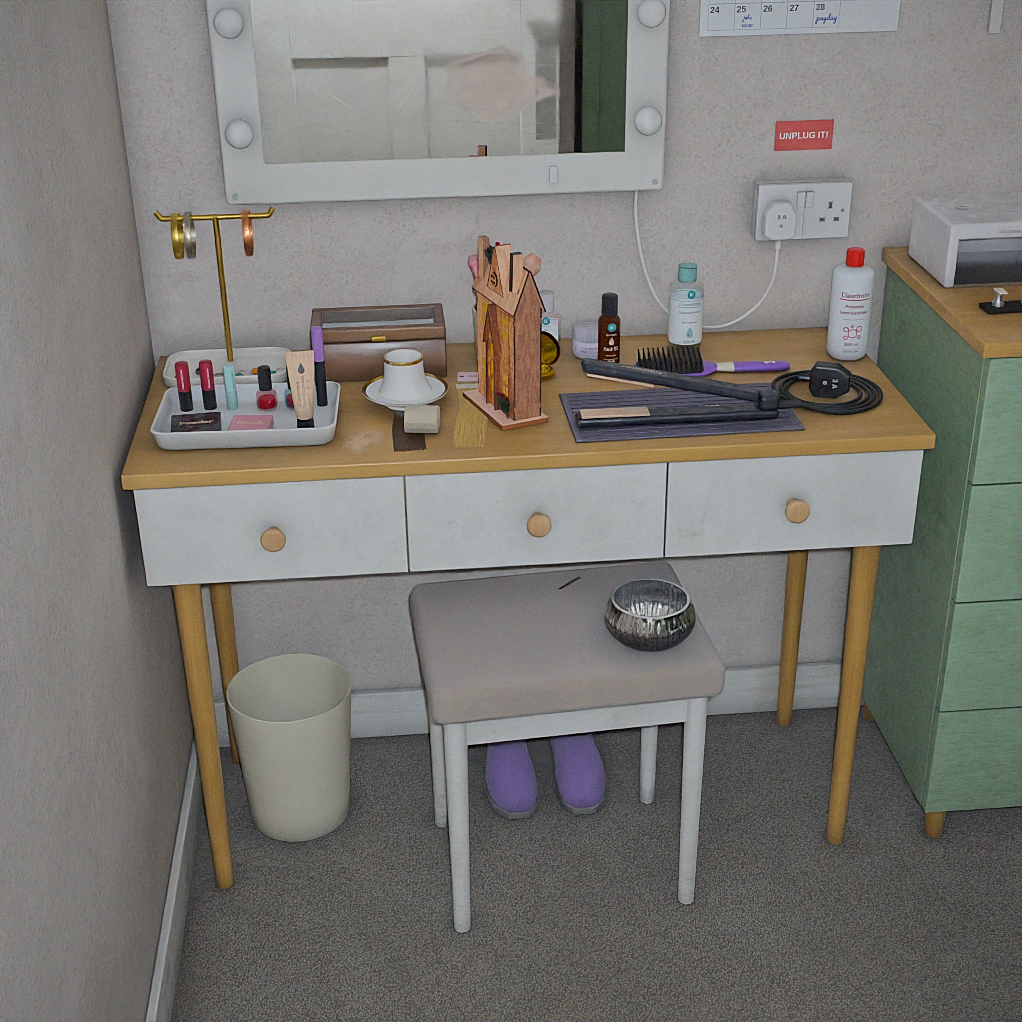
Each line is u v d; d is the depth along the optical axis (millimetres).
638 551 2072
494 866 2372
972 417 2059
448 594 2250
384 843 2425
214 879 2352
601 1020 2083
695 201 2302
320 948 2214
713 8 2171
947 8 2205
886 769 2587
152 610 2195
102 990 1719
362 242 2281
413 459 1974
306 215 2254
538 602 2226
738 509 2057
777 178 2298
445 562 2051
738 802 2510
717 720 2722
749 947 2206
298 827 2413
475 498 2010
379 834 2445
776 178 2298
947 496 2168
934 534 2229
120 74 2135
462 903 2214
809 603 2661
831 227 2307
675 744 2658
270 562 2025
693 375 2213
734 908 2281
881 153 2296
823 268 2373
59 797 1559
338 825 2460
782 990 2130
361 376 2218
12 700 1394
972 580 2148
